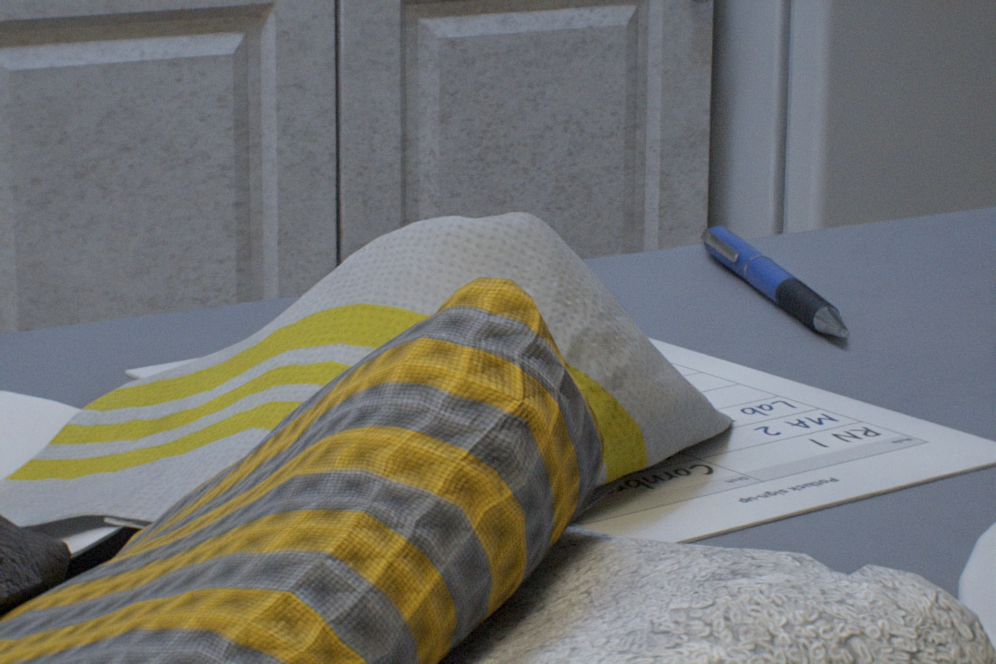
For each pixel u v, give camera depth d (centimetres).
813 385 72.7
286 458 37.6
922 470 64.7
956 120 247.1
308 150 225.2
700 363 74.4
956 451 66.3
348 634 33.1
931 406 70.8
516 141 236.2
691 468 64.7
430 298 60.2
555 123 237.9
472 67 232.1
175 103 217.8
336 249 228.7
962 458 65.7
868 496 62.9
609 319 61.3
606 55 239.3
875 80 241.0
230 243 223.2
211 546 35.4
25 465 62.7
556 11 236.2
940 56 244.5
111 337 77.2
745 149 248.4
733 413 69.5
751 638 33.8
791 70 241.3
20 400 65.8
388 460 35.1
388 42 227.1
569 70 237.6
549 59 236.2
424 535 34.4
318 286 62.6
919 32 242.6
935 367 74.7
